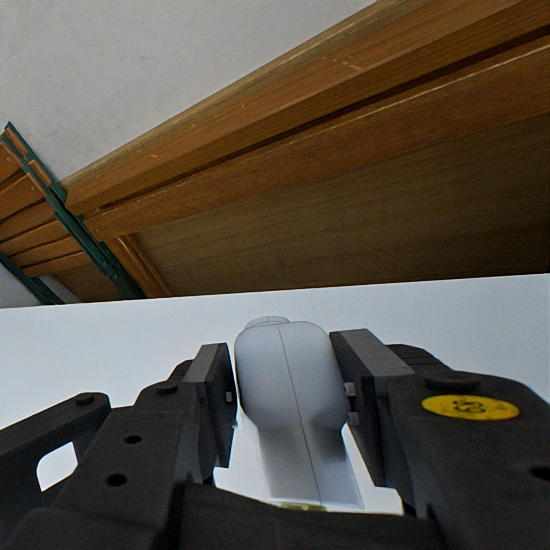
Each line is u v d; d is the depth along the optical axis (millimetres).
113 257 874
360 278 656
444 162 433
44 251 952
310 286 730
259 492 207
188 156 495
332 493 61
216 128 456
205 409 68
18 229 913
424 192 474
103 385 338
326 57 365
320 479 62
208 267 808
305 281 722
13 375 474
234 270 781
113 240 752
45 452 64
